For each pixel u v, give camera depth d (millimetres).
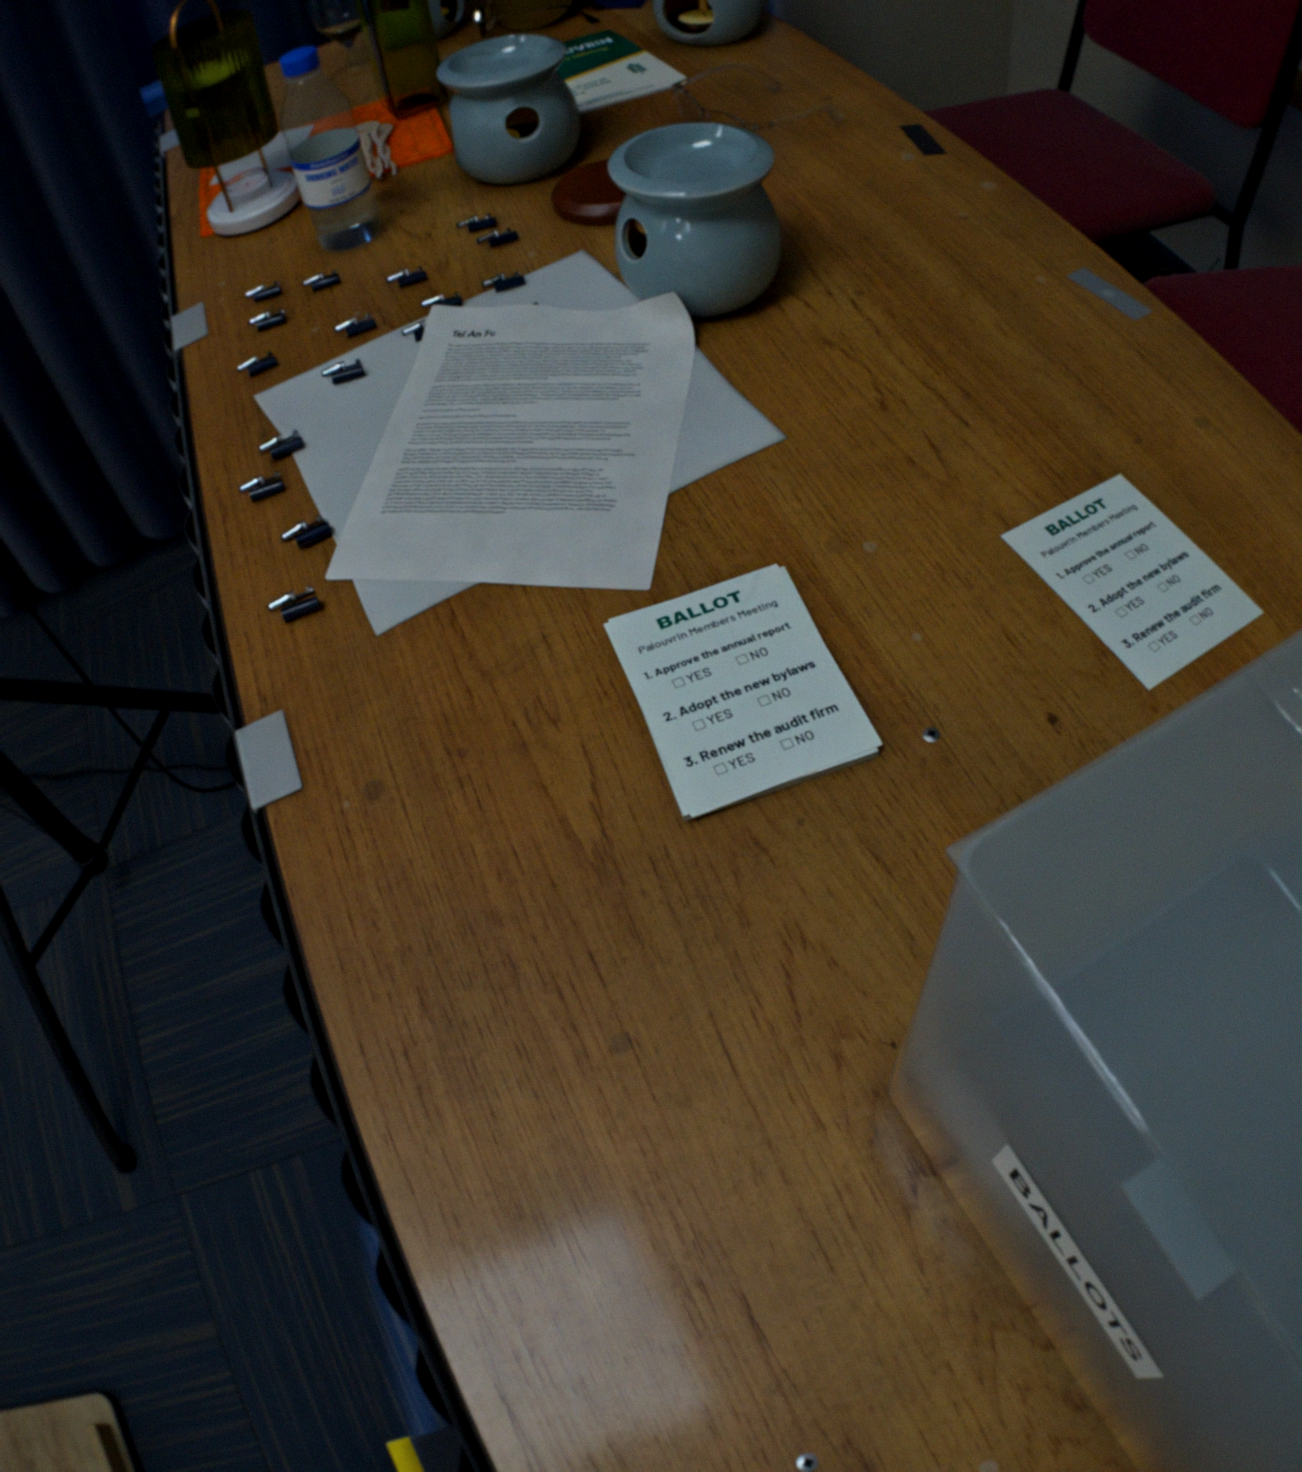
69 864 1817
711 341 822
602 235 916
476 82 872
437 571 715
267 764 648
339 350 859
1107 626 657
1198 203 1404
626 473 749
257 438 809
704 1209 498
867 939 566
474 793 628
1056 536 697
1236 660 639
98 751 1945
